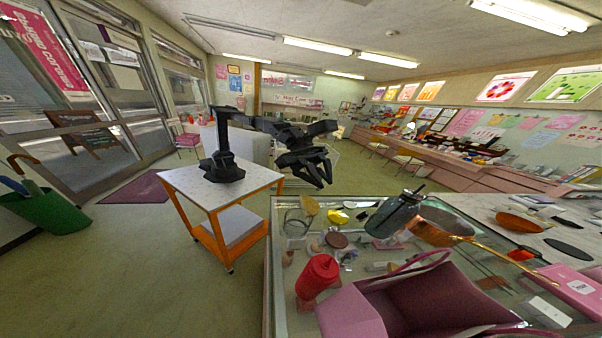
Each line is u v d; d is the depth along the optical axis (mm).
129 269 985
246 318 833
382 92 4697
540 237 591
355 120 5661
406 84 3887
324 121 253
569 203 926
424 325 267
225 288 950
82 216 1191
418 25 1624
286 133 313
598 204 965
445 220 562
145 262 1034
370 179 2741
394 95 4244
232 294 925
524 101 2087
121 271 969
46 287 855
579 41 1553
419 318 274
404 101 3916
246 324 811
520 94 2121
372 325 165
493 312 188
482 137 2609
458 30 1624
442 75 3117
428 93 3345
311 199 607
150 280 943
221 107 536
